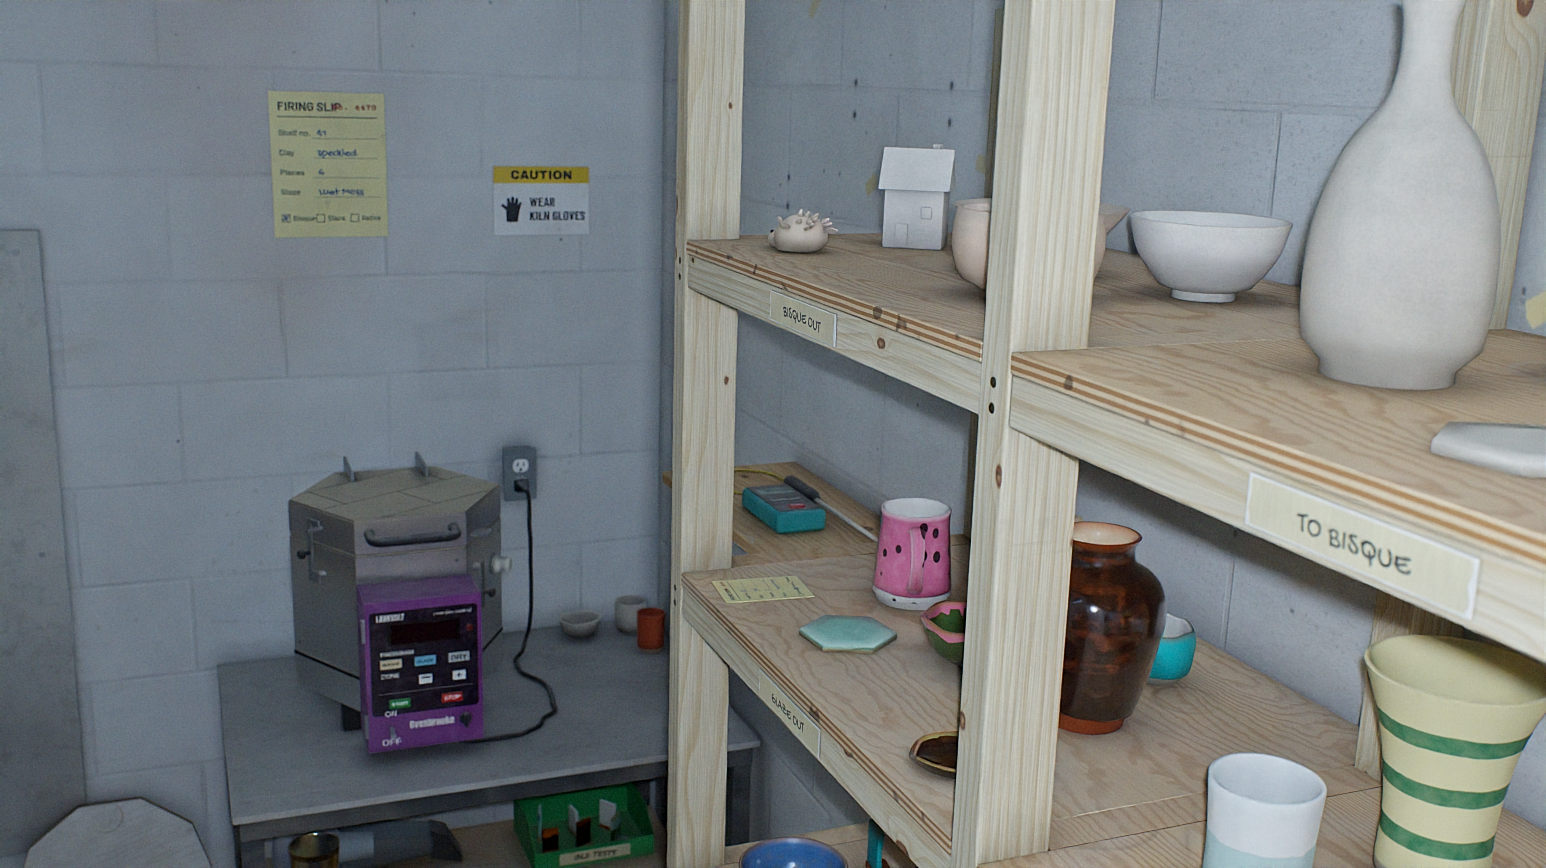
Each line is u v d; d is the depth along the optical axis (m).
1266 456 0.766
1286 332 1.109
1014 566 1.036
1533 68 1.113
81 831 2.969
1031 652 1.059
